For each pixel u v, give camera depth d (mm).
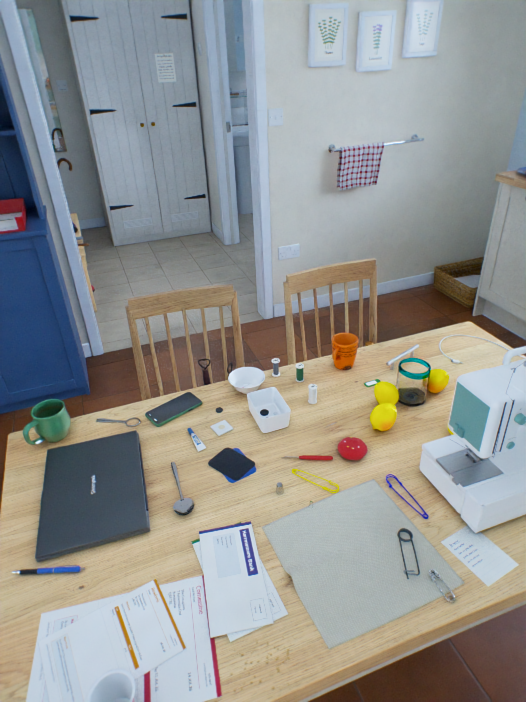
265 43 2621
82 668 841
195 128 4506
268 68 2682
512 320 3132
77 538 1036
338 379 1506
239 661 841
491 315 3289
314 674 820
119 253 4601
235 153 5219
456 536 1028
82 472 1193
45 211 2503
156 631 886
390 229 3444
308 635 871
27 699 809
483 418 955
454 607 905
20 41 2262
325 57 2728
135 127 4334
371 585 943
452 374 1506
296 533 1046
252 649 856
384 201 3321
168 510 1110
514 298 3005
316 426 1328
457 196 3510
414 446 1252
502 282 3065
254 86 2698
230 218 4565
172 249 4642
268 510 1099
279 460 1227
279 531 1051
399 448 1247
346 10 2653
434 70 3015
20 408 2672
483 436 970
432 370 1414
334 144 3011
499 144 3427
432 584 941
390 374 1518
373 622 885
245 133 4954
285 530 1053
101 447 1264
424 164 3295
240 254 4472
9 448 1304
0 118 2352
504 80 3212
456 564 975
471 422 991
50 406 1335
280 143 2893
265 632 878
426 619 888
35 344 2509
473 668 1522
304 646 856
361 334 2077
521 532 1032
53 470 1203
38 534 1049
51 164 2525
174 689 809
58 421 1282
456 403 1022
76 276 2830
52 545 1025
